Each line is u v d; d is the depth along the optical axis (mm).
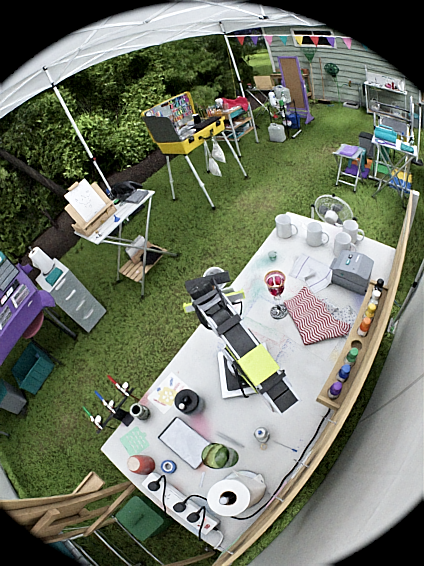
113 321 2325
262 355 610
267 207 2675
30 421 1882
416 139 3016
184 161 3868
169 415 943
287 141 3561
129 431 935
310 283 1113
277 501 519
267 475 723
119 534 1187
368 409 1167
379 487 403
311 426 782
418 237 1931
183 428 898
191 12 1789
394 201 2252
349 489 605
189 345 1102
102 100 3695
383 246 1110
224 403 921
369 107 4034
